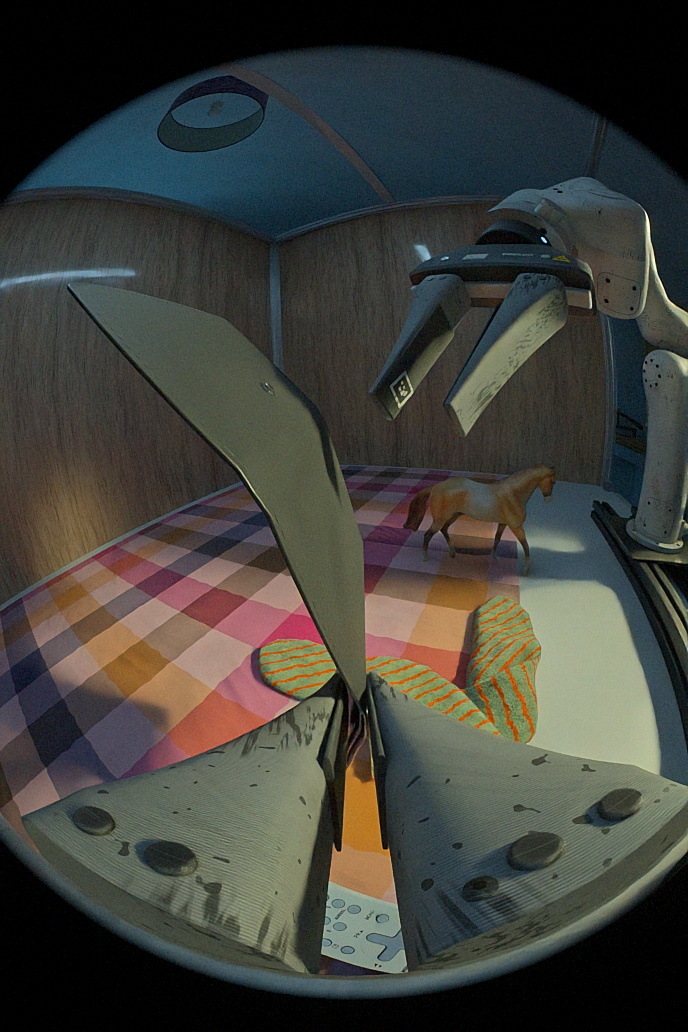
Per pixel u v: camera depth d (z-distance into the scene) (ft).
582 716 0.593
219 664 0.937
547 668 0.803
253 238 2.638
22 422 1.136
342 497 0.428
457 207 2.004
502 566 1.394
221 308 2.628
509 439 2.908
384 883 0.292
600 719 0.557
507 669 0.728
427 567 1.465
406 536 1.818
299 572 0.185
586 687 0.682
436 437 3.239
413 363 0.438
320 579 0.225
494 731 0.590
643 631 0.800
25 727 0.424
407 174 2.840
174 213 1.563
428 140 1.768
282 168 2.503
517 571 1.361
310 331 3.334
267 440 0.204
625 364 4.576
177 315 0.219
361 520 2.091
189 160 1.595
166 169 1.581
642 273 0.354
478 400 0.362
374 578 1.425
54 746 0.431
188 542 1.914
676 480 0.915
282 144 1.832
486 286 0.432
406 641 1.027
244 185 2.786
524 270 0.359
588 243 0.404
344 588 0.299
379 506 2.325
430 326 0.433
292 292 3.202
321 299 3.113
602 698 0.621
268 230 4.722
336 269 2.882
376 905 0.215
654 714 0.470
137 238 1.396
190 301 2.249
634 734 0.452
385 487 2.781
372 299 2.900
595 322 1.989
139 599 1.285
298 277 3.087
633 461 3.241
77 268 1.050
